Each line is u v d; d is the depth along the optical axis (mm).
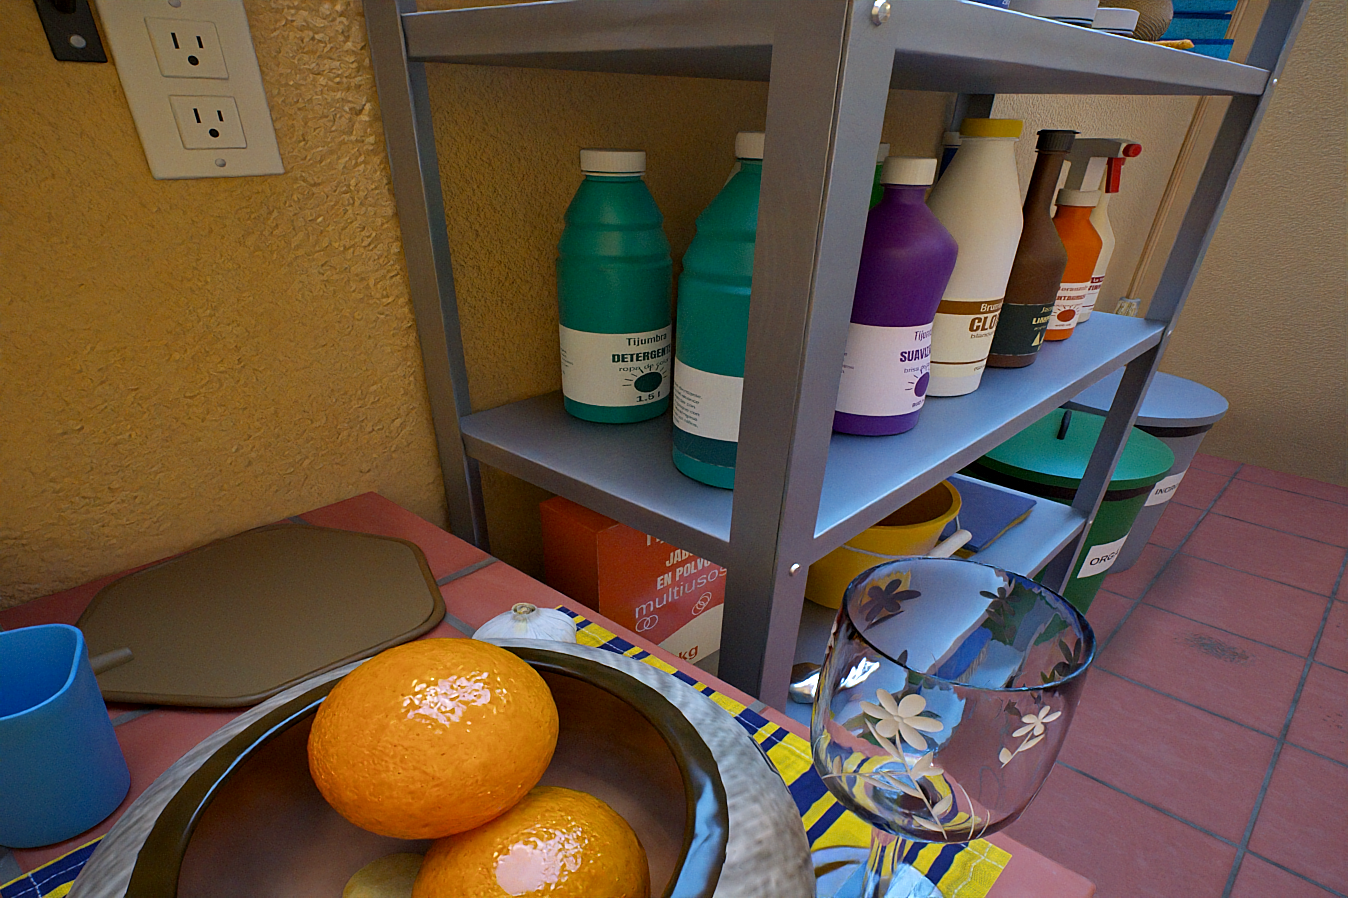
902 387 601
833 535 497
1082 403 1588
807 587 930
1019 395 728
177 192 456
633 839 275
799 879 244
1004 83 655
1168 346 2392
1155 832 1152
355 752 238
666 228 756
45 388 450
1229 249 2192
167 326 481
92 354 459
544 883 242
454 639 281
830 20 299
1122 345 894
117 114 421
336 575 510
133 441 495
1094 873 1088
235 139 459
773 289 369
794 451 404
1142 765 1270
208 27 427
